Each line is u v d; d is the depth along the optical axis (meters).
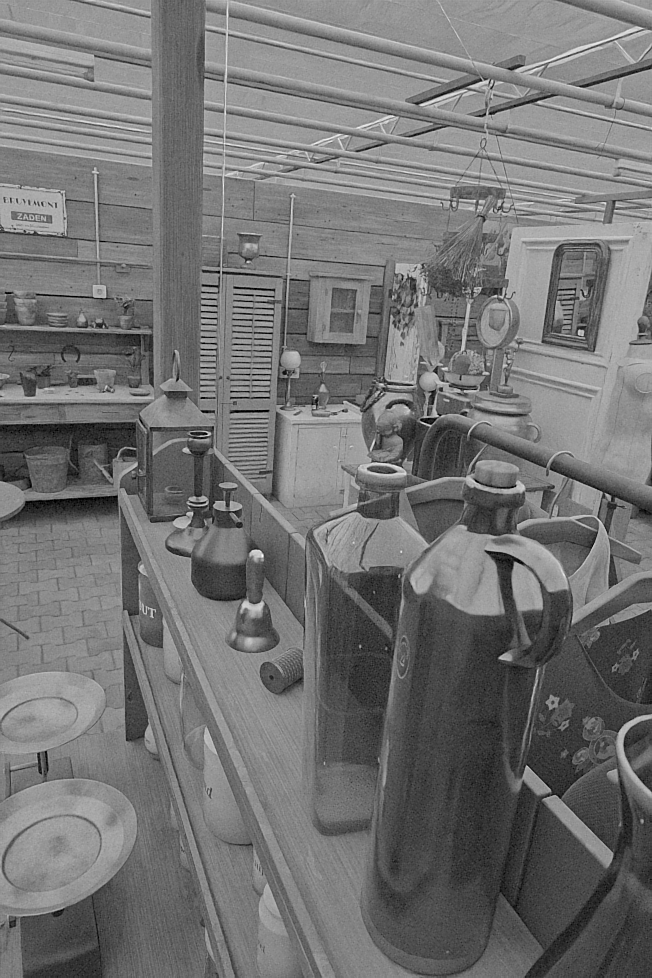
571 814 0.382
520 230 3.826
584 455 3.494
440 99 4.364
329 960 0.370
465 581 0.312
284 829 0.467
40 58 3.201
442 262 3.043
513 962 0.388
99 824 0.857
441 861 0.348
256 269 4.936
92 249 4.449
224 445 4.850
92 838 0.842
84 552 4.075
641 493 0.683
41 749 0.973
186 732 0.894
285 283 5.057
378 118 5.075
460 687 0.315
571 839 0.371
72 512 4.690
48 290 4.420
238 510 0.769
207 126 5.889
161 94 0.994
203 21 0.985
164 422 0.955
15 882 0.775
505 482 0.313
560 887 0.382
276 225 4.890
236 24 3.350
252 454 4.965
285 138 6.147
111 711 2.673
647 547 4.899
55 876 0.787
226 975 0.581
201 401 4.674
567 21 2.970
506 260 5.733
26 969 0.798
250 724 0.572
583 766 0.688
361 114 4.999
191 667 0.635
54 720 1.048
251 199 4.761
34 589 3.584
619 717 0.682
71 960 0.818
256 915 0.649
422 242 5.410
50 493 4.392
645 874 0.505
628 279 3.165
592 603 0.660
